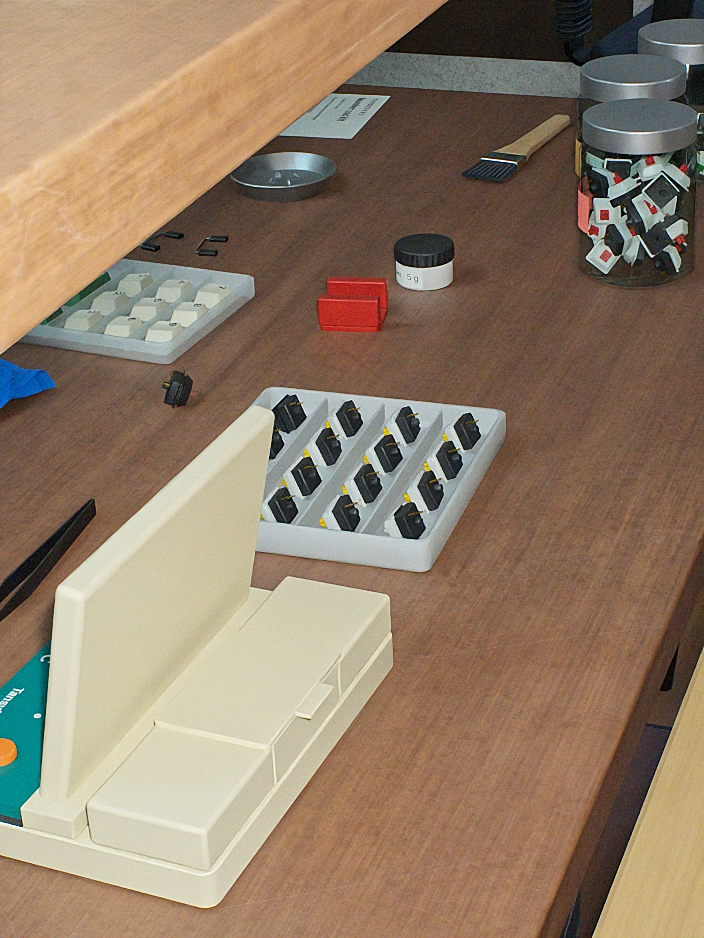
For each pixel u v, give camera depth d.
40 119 0.280
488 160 1.294
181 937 0.627
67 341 1.068
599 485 0.890
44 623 0.804
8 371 0.997
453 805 0.682
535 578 0.819
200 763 0.656
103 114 0.281
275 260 1.164
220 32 0.319
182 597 0.695
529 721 0.726
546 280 1.116
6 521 0.885
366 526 0.838
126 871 0.644
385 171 1.303
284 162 1.308
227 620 0.752
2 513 0.892
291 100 0.341
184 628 0.708
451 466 0.887
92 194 0.276
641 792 1.512
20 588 0.816
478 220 1.210
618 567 0.824
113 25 0.327
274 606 0.745
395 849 0.662
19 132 0.275
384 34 0.382
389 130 1.383
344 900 0.640
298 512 0.872
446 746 0.714
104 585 0.621
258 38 0.324
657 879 0.611
